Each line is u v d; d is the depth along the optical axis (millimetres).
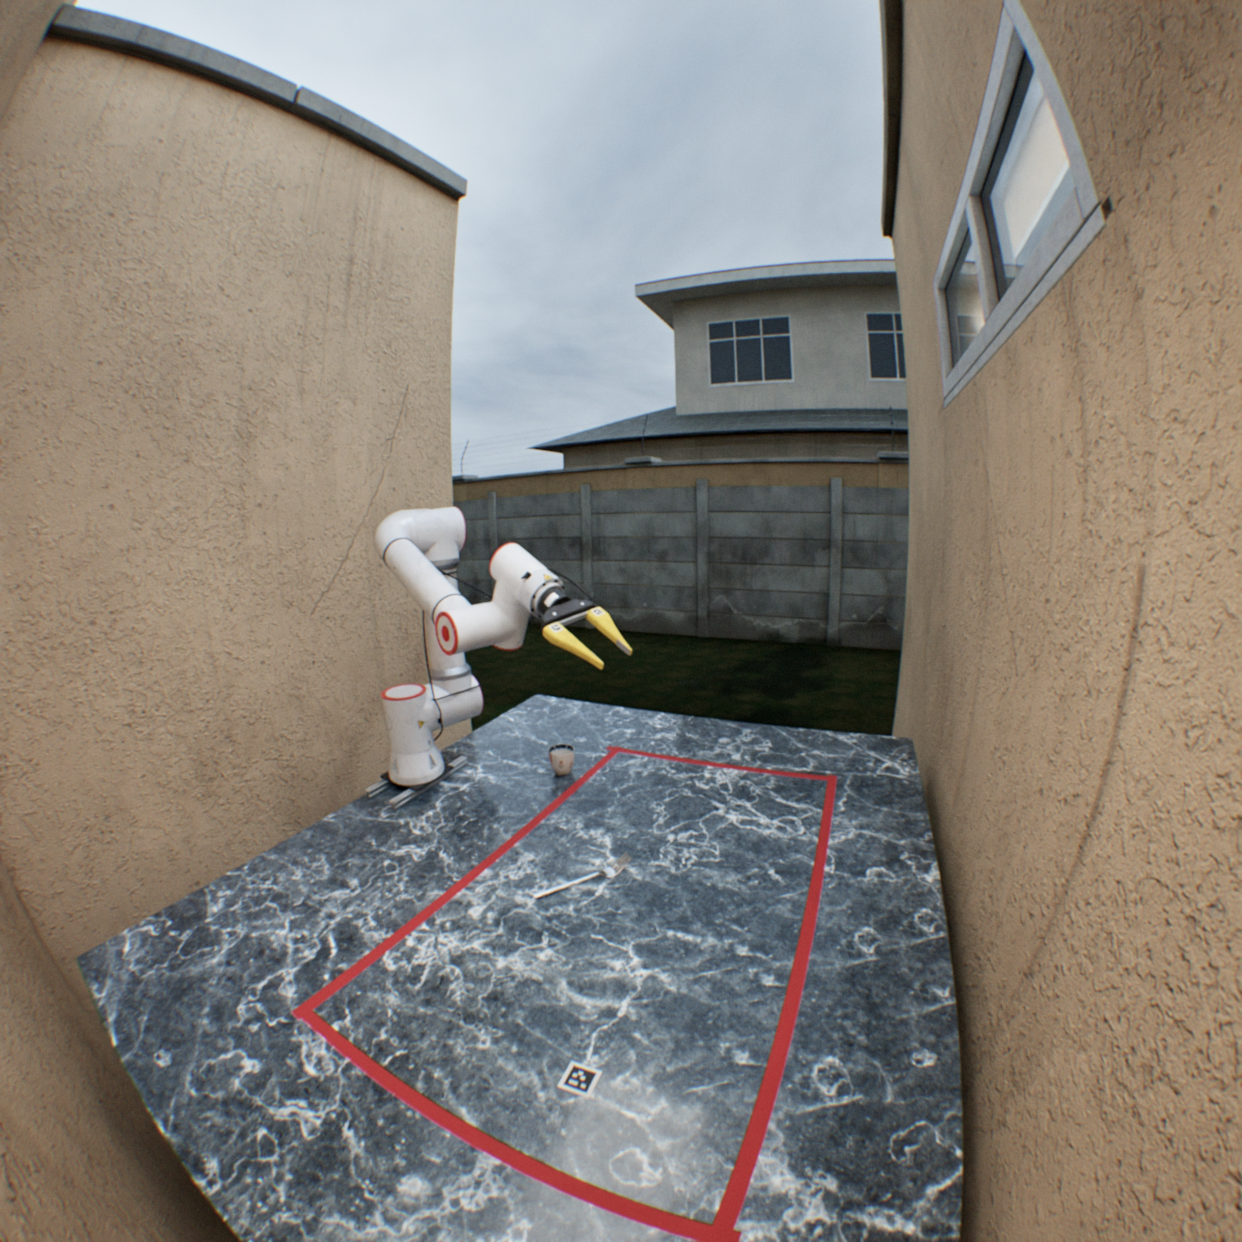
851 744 1371
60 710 648
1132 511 341
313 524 1347
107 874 703
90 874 658
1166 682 279
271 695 1233
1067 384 462
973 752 892
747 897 811
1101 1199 111
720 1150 372
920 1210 247
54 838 586
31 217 352
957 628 1147
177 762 942
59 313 522
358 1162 310
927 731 1441
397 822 1025
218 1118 291
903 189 1368
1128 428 333
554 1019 567
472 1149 362
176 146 626
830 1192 299
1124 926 264
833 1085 436
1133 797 305
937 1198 254
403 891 806
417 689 1189
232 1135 278
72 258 502
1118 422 351
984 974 557
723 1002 592
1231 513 193
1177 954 181
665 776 1260
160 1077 301
